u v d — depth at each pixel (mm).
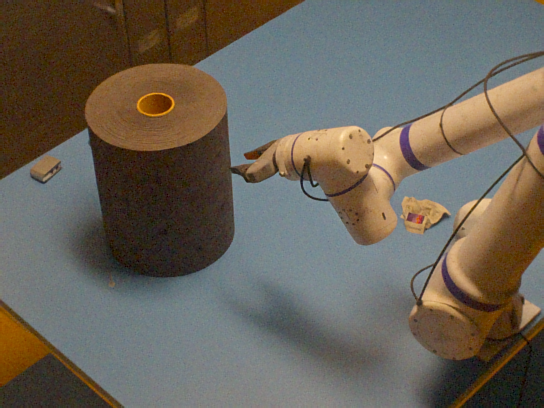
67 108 3770
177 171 2499
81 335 2588
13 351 3716
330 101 3195
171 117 2526
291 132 3100
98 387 2493
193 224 2621
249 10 4252
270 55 3363
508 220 2058
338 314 2617
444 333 2291
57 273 2733
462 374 2479
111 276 2673
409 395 2442
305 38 3423
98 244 2802
